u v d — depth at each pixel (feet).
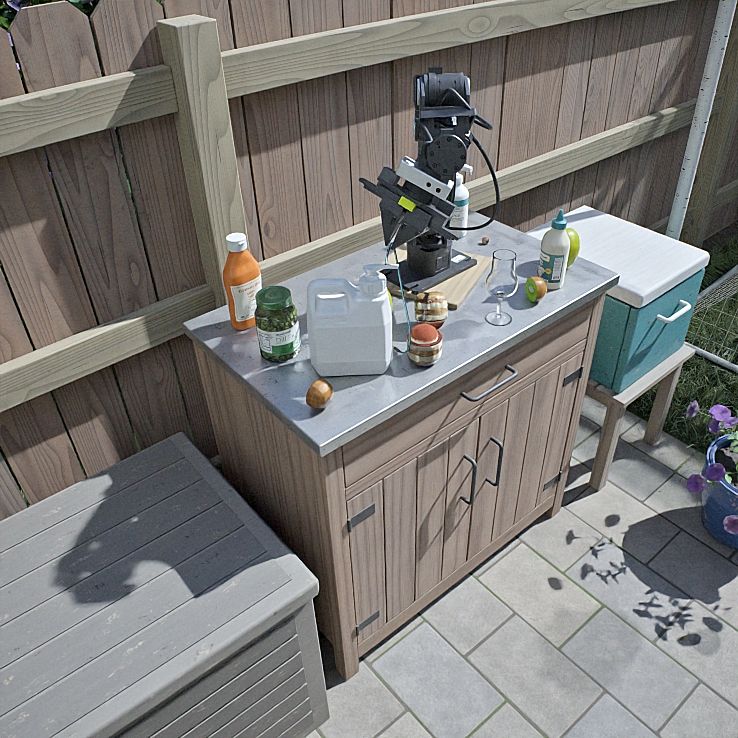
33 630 3.931
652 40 7.839
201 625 3.945
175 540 4.451
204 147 4.542
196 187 4.775
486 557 6.303
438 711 5.382
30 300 4.547
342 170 5.772
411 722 5.316
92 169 4.411
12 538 4.487
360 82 5.470
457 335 4.649
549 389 5.526
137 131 4.492
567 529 6.806
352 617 5.142
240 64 4.603
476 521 5.790
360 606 5.156
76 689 3.637
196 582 4.185
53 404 5.020
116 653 3.808
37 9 3.770
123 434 5.566
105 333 4.891
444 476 5.057
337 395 4.175
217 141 4.583
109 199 4.581
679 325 6.642
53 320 4.721
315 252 5.838
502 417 5.220
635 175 9.013
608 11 6.873
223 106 4.492
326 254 5.930
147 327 5.099
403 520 4.965
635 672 5.574
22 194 4.198
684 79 8.718
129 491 4.809
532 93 6.892
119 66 4.220
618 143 8.144
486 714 5.348
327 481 4.128
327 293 5.140
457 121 3.465
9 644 3.858
